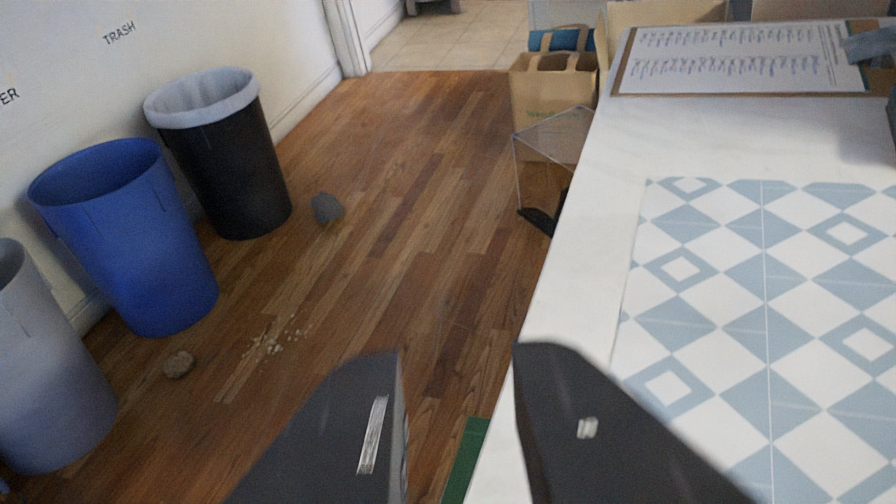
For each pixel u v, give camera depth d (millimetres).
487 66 3253
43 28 1876
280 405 1723
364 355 155
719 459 418
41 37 1873
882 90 736
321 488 115
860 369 455
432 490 1459
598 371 142
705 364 479
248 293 2118
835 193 610
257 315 2025
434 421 1606
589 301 549
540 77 2261
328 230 2332
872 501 383
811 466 405
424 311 1922
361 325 1917
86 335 2077
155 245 1835
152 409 1783
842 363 461
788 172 648
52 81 1915
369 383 144
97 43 2046
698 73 836
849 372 454
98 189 1991
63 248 1994
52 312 1563
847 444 413
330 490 115
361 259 2167
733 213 610
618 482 111
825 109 729
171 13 2316
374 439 126
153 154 1942
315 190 2564
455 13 3938
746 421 437
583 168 711
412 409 1645
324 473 119
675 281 551
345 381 146
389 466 119
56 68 1924
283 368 1828
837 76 773
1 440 1558
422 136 2779
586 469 115
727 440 428
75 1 1963
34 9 1847
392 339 1851
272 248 2297
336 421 133
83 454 1689
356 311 1968
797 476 402
